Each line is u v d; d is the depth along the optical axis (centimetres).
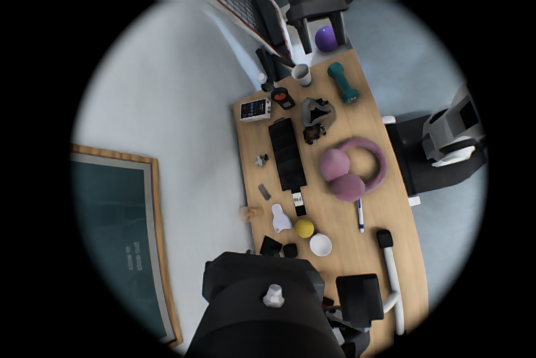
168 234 48.0
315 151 72.4
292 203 74.1
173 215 51.1
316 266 67.2
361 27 142.1
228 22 120.4
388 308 46.4
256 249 78.6
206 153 70.3
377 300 34.0
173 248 48.1
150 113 52.2
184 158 60.2
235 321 7.6
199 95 75.0
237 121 91.1
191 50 76.6
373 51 136.3
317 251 65.8
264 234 77.8
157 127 53.4
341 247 64.3
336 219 66.2
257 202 81.0
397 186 59.0
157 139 52.5
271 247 75.4
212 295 12.9
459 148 56.2
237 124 90.8
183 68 69.6
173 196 52.8
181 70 68.3
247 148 86.6
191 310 46.4
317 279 17.2
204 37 88.5
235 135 92.2
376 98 132.5
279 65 172.7
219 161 76.0
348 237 63.8
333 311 42.6
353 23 145.5
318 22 129.7
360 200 62.5
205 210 62.5
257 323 7.3
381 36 134.4
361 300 31.3
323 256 66.6
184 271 48.8
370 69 136.3
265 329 6.9
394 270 53.4
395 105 126.3
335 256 64.8
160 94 57.0
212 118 79.1
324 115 66.1
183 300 45.5
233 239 70.9
